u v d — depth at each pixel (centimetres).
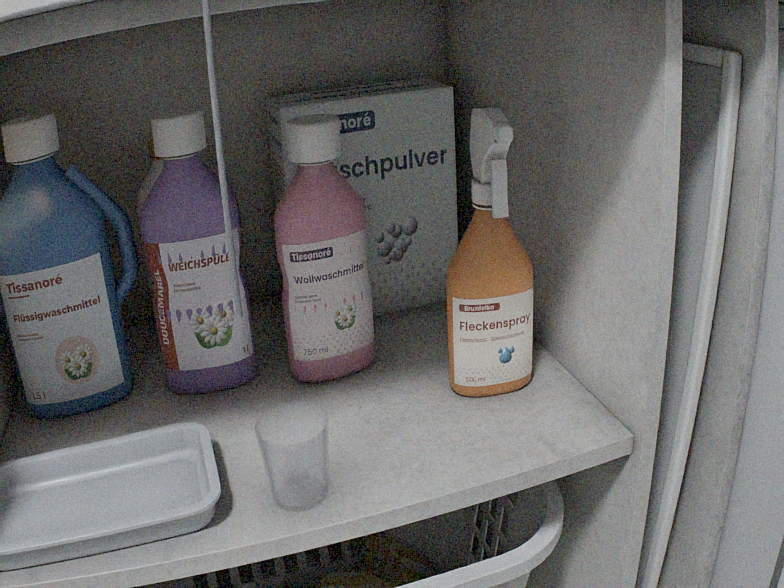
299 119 69.9
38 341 68.0
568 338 73.5
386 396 72.5
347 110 80.3
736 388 63.7
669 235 55.7
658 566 72.5
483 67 84.0
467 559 96.2
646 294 58.5
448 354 71.9
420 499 57.7
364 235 73.4
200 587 102.4
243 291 73.7
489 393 70.6
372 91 83.9
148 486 60.1
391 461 62.7
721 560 73.5
